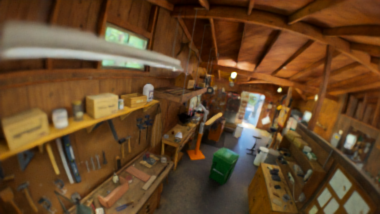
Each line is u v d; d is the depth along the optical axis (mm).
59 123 696
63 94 814
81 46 346
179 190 2512
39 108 628
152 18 1656
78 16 774
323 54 1807
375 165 997
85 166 1105
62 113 707
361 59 1018
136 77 1649
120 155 1669
